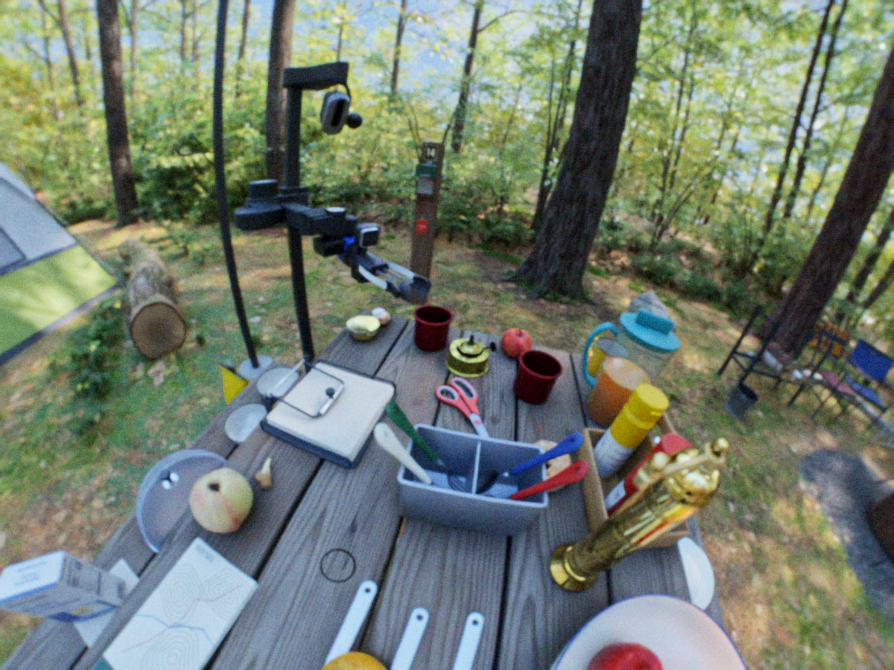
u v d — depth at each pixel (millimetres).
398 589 266
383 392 511
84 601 192
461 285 2952
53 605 154
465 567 299
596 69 1891
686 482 161
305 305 949
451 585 277
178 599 177
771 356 1786
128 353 1373
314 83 568
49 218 1259
